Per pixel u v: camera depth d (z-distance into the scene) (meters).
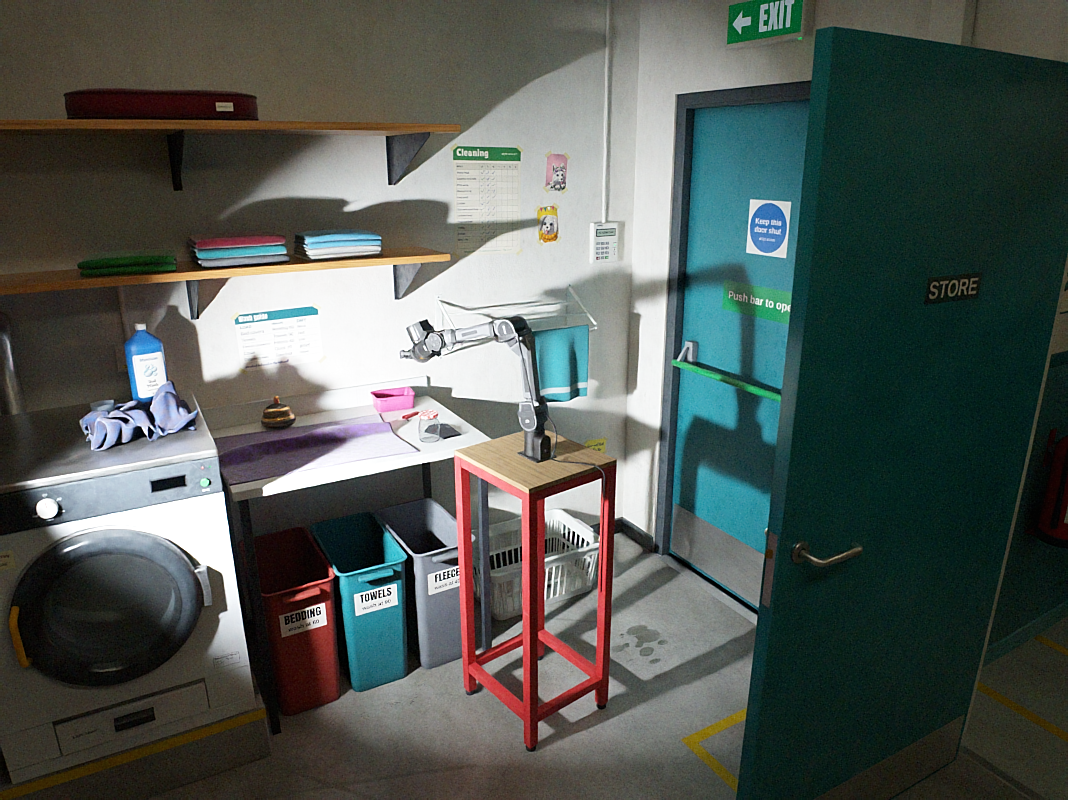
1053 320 1.876
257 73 2.432
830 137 1.339
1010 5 1.853
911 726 2.100
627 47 3.103
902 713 2.051
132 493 1.926
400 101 2.693
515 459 2.294
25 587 1.817
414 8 2.629
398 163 2.659
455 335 2.327
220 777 2.264
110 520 1.920
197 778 2.243
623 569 3.467
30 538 1.833
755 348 2.906
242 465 2.324
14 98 2.119
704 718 2.525
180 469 1.972
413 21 2.639
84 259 2.173
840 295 1.463
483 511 2.629
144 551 1.939
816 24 2.366
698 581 3.358
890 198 1.458
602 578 2.413
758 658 1.695
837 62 1.300
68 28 2.140
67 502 1.851
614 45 3.070
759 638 1.683
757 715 1.725
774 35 2.462
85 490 1.865
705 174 2.994
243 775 2.273
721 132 2.882
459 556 2.479
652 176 3.191
